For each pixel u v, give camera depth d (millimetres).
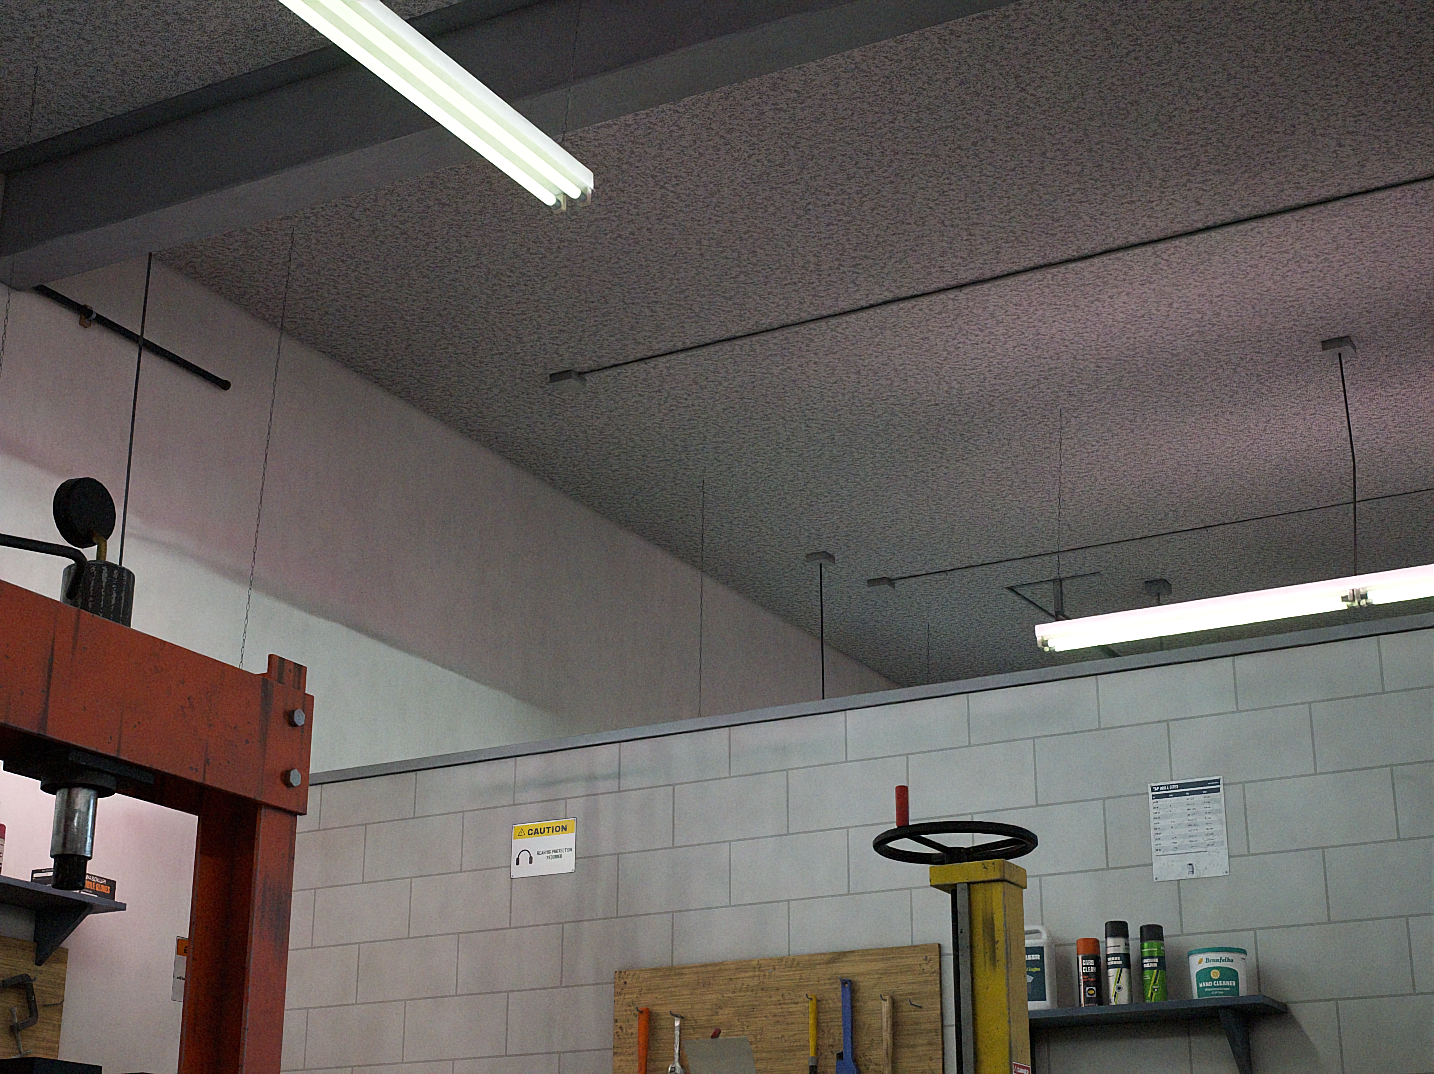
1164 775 6318
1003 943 4197
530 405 8968
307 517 8248
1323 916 5985
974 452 9441
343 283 7929
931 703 6743
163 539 7540
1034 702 6579
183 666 2729
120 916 7078
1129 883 6274
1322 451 9428
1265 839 6123
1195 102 6762
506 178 7209
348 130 6457
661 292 7996
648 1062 6828
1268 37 6423
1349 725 6104
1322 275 7864
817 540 10487
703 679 10740
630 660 10158
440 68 4954
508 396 8882
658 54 5963
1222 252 7698
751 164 7122
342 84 6526
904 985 6493
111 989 6992
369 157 6315
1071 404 8954
